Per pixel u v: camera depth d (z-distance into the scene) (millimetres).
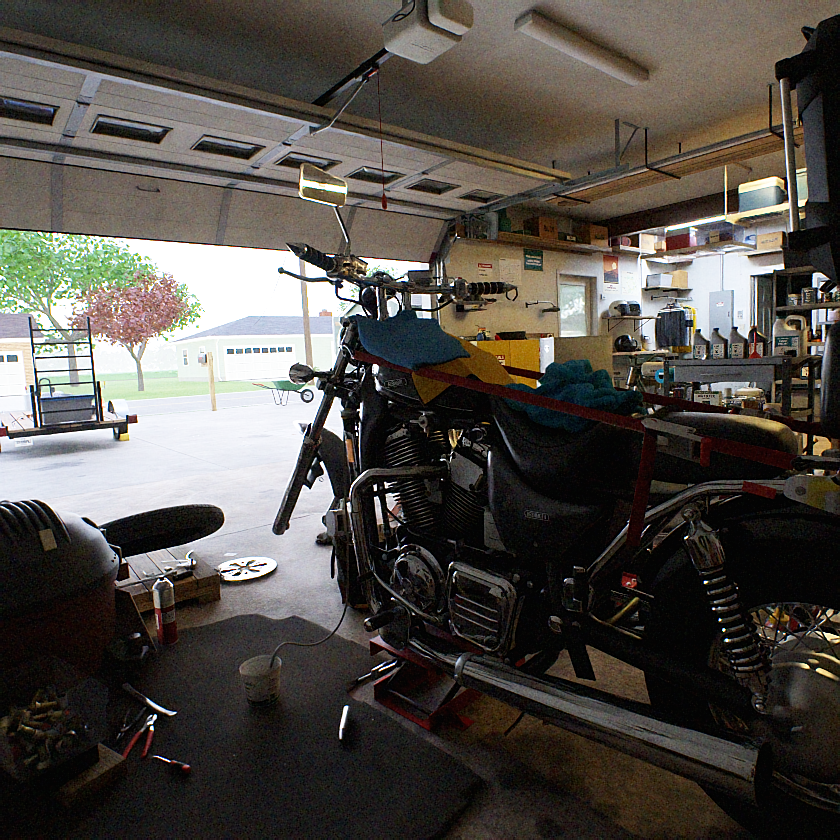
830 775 916
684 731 967
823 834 984
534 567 1357
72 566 1610
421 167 4559
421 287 1754
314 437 1868
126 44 3259
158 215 4579
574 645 1178
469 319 7058
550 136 5029
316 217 5373
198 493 4441
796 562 959
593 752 1377
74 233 4327
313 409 11824
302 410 11704
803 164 6084
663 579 1109
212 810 1239
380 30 3266
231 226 4978
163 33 3174
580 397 1254
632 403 1228
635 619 1456
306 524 3459
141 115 3349
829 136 755
